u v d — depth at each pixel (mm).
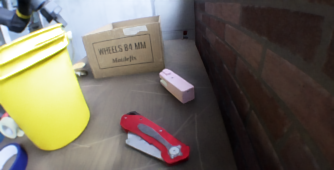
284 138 154
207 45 688
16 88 137
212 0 492
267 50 190
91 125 269
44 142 194
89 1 1002
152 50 415
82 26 1120
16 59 127
